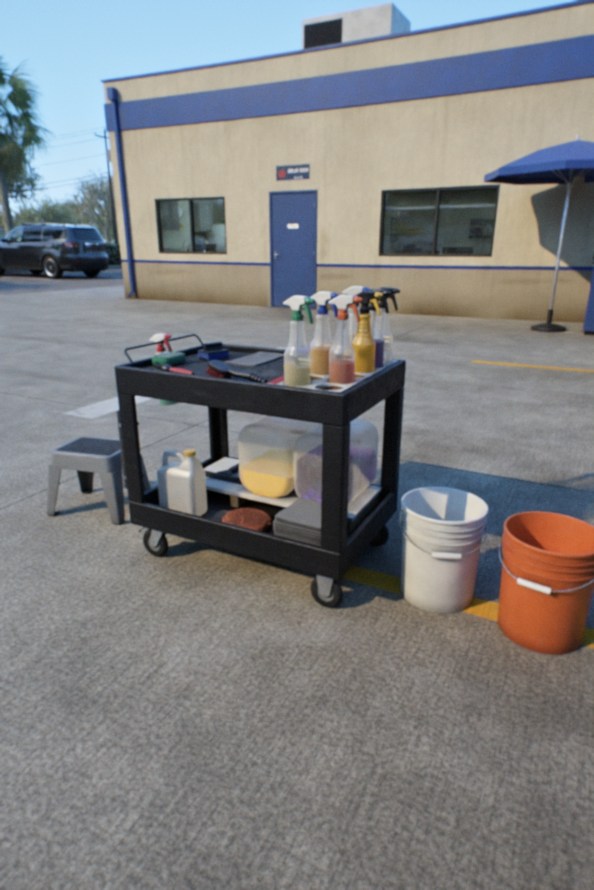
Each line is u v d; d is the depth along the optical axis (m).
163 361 2.241
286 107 10.593
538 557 1.770
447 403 4.754
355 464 2.175
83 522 2.731
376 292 1.982
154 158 12.188
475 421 4.274
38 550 2.486
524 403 4.750
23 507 2.887
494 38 8.897
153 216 12.617
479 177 9.507
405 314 10.653
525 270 9.587
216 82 11.093
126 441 2.240
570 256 9.242
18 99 24.836
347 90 10.032
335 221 10.803
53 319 9.836
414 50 9.424
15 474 3.296
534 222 9.333
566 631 1.832
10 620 2.031
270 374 2.137
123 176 12.626
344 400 1.761
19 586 2.229
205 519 2.175
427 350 7.095
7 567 2.359
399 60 9.562
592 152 7.214
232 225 11.805
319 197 10.812
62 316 10.238
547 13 8.531
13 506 2.899
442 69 9.297
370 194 10.372
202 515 2.363
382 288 2.149
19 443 3.801
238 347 2.590
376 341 2.119
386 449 2.403
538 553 1.766
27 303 12.304
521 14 8.650
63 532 2.638
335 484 1.861
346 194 10.567
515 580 1.855
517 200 9.354
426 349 7.161
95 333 8.372
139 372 2.106
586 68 8.482
